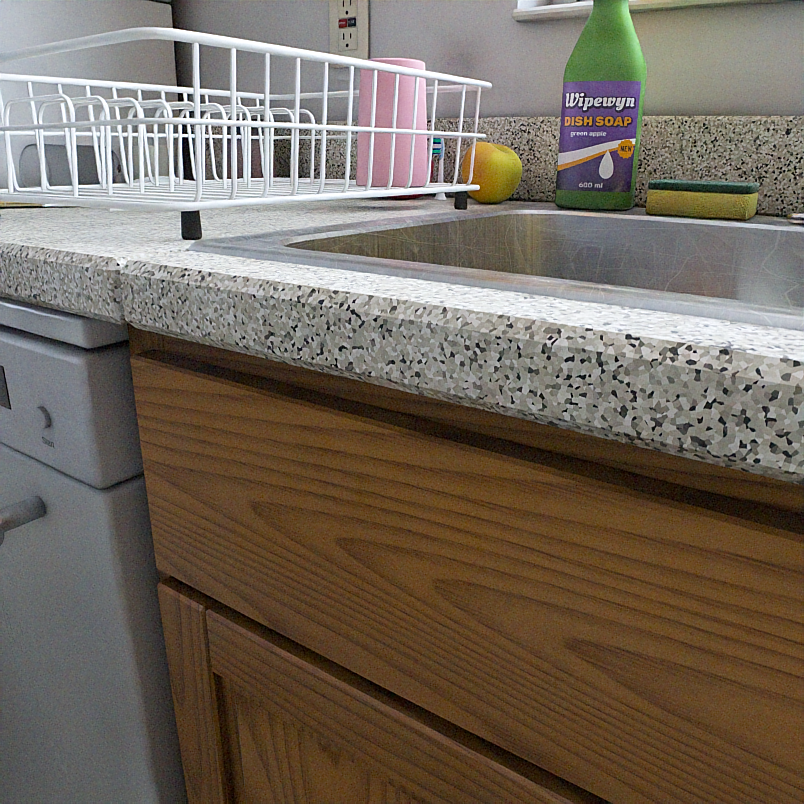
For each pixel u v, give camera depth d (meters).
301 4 1.009
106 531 0.498
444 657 0.347
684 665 0.272
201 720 0.507
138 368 0.434
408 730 0.375
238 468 0.402
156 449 0.447
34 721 0.705
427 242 0.589
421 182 0.704
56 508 0.535
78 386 0.458
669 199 0.663
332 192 0.613
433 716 0.376
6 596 0.651
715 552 0.253
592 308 0.267
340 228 0.514
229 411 0.393
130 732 0.570
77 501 0.511
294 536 0.389
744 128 0.712
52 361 0.469
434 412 0.334
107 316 0.394
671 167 0.763
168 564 0.477
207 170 1.185
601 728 0.303
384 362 0.285
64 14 0.979
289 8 1.023
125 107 1.088
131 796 0.609
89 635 0.564
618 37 0.665
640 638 0.280
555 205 0.781
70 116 0.516
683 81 0.750
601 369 0.232
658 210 0.671
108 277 0.382
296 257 0.366
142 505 0.513
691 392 0.217
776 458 0.207
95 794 0.661
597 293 0.279
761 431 0.208
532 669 0.317
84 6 1.000
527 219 0.710
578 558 0.287
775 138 0.698
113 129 1.079
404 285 0.308
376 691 0.394
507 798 0.346
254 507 0.403
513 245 0.711
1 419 0.541
